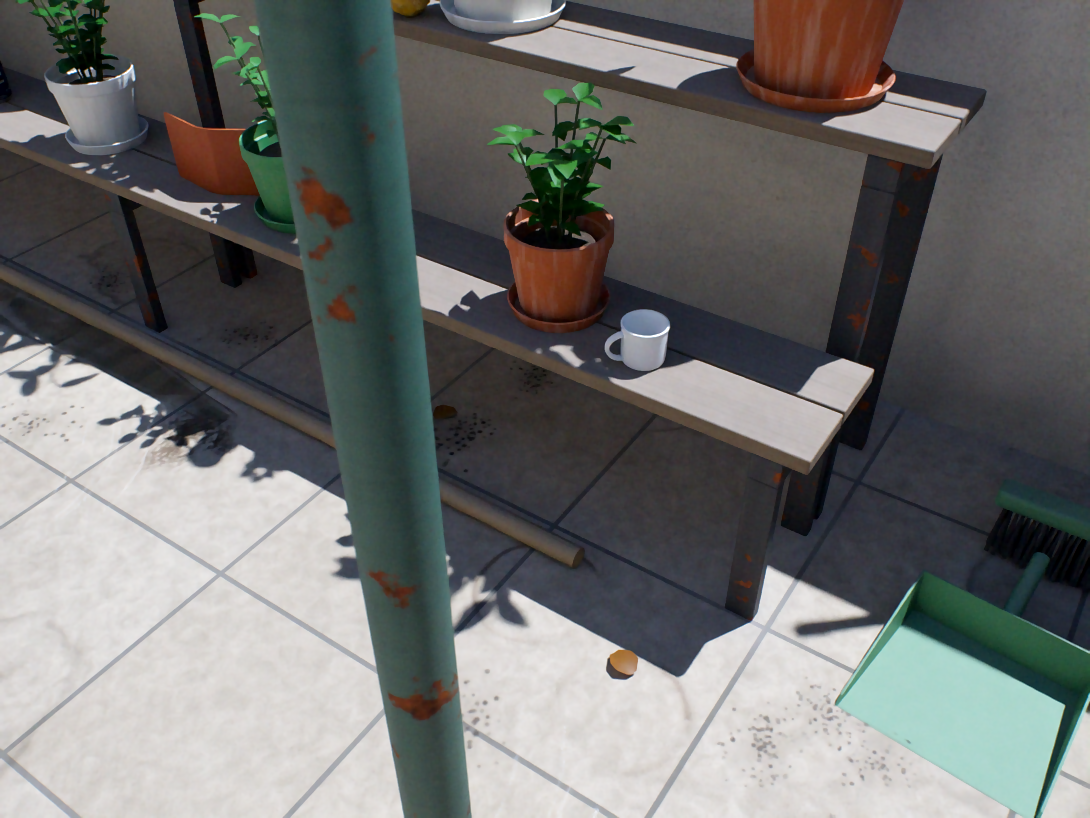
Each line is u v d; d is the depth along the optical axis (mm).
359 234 337
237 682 1234
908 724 1184
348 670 1247
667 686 1227
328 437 1551
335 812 1103
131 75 1669
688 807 1106
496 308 1334
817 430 1140
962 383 1554
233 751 1161
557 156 1149
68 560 1389
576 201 1220
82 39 1644
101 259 2011
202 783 1130
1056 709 1197
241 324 1833
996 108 1311
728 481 1507
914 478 1511
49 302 1862
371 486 411
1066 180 1309
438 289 1371
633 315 1231
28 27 2505
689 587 1348
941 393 1585
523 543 1401
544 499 1479
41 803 1112
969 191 1389
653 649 1270
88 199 2209
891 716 1193
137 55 2310
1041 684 1224
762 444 1125
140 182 1620
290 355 1758
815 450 1113
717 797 1115
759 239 1623
